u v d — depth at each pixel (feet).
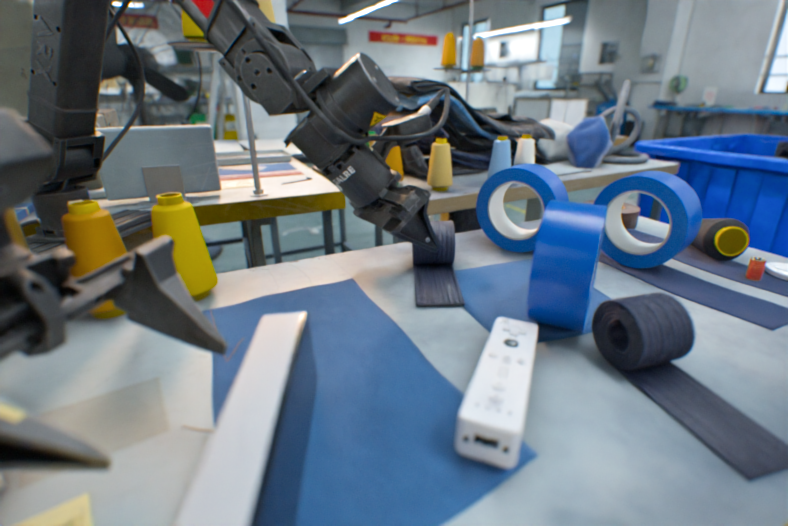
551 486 0.767
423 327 1.284
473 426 0.762
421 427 0.892
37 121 1.575
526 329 1.136
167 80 6.681
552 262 1.097
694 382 1.038
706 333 1.264
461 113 3.447
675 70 24.723
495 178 1.835
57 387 1.003
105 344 1.175
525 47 35.518
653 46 24.683
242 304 1.390
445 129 3.567
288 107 1.315
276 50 1.266
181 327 0.855
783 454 0.829
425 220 1.504
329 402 0.956
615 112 4.027
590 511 0.721
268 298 1.424
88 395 0.978
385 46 41.679
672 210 1.549
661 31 24.127
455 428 0.890
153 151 2.402
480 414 0.778
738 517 0.711
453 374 1.072
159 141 2.400
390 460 0.810
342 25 39.130
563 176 3.609
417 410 0.940
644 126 26.034
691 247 1.964
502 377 0.902
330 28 37.835
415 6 41.723
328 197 2.837
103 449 0.832
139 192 2.438
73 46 1.460
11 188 0.631
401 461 0.808
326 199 2.835
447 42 4.580
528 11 34.524
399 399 0.972
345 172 1.421
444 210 2.889
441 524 0.690
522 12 35.130
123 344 1.177
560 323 1.181
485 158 3.754
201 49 2.513
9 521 0.683
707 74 23.545
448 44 4.582
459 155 3.648
